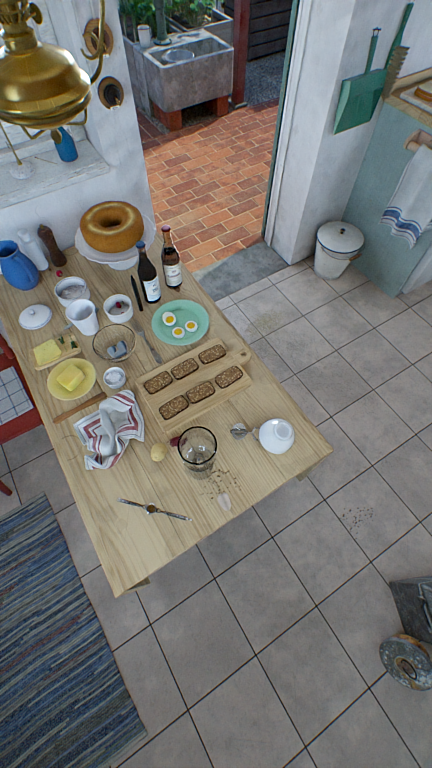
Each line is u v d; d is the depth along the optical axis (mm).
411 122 1569
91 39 904
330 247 1979
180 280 1179
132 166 1230
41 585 1412
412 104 1530
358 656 1302
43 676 1273
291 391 1838
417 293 2162
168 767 1163
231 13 3605
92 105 1029
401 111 1583
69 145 1118
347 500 1571
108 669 1279
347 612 1368
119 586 800
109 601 1389
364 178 1907
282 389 1043
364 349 1964
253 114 3225
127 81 1030
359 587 1409
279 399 997
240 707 1234
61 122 467
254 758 1172
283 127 1769
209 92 2974
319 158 1688
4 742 1189
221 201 2609
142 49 2826
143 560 801
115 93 1008
